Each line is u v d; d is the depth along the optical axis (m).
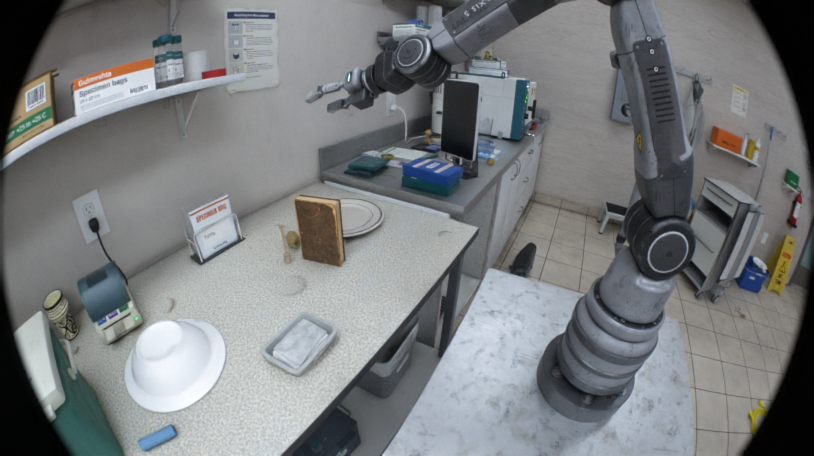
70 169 0.475
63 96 0.397
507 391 0.528
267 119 1.016
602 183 2.823
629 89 0.312
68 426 0.180
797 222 1.467
